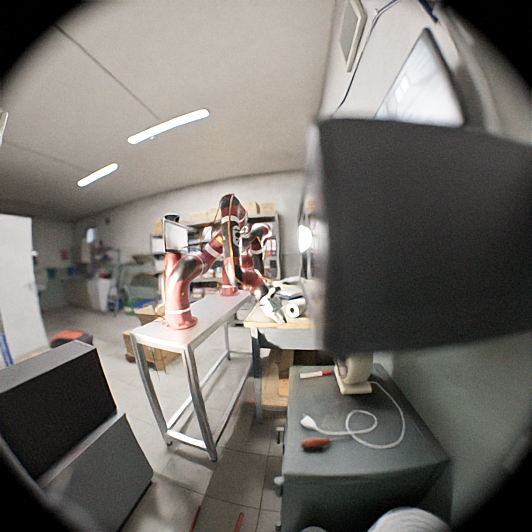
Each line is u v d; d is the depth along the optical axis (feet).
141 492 1.508
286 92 4.139
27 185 5.641
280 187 9.925
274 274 8.955
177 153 7.055
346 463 0.901
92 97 2.990
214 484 1.949
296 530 0.993
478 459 0.481
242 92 4.103
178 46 2.391
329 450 1.039
